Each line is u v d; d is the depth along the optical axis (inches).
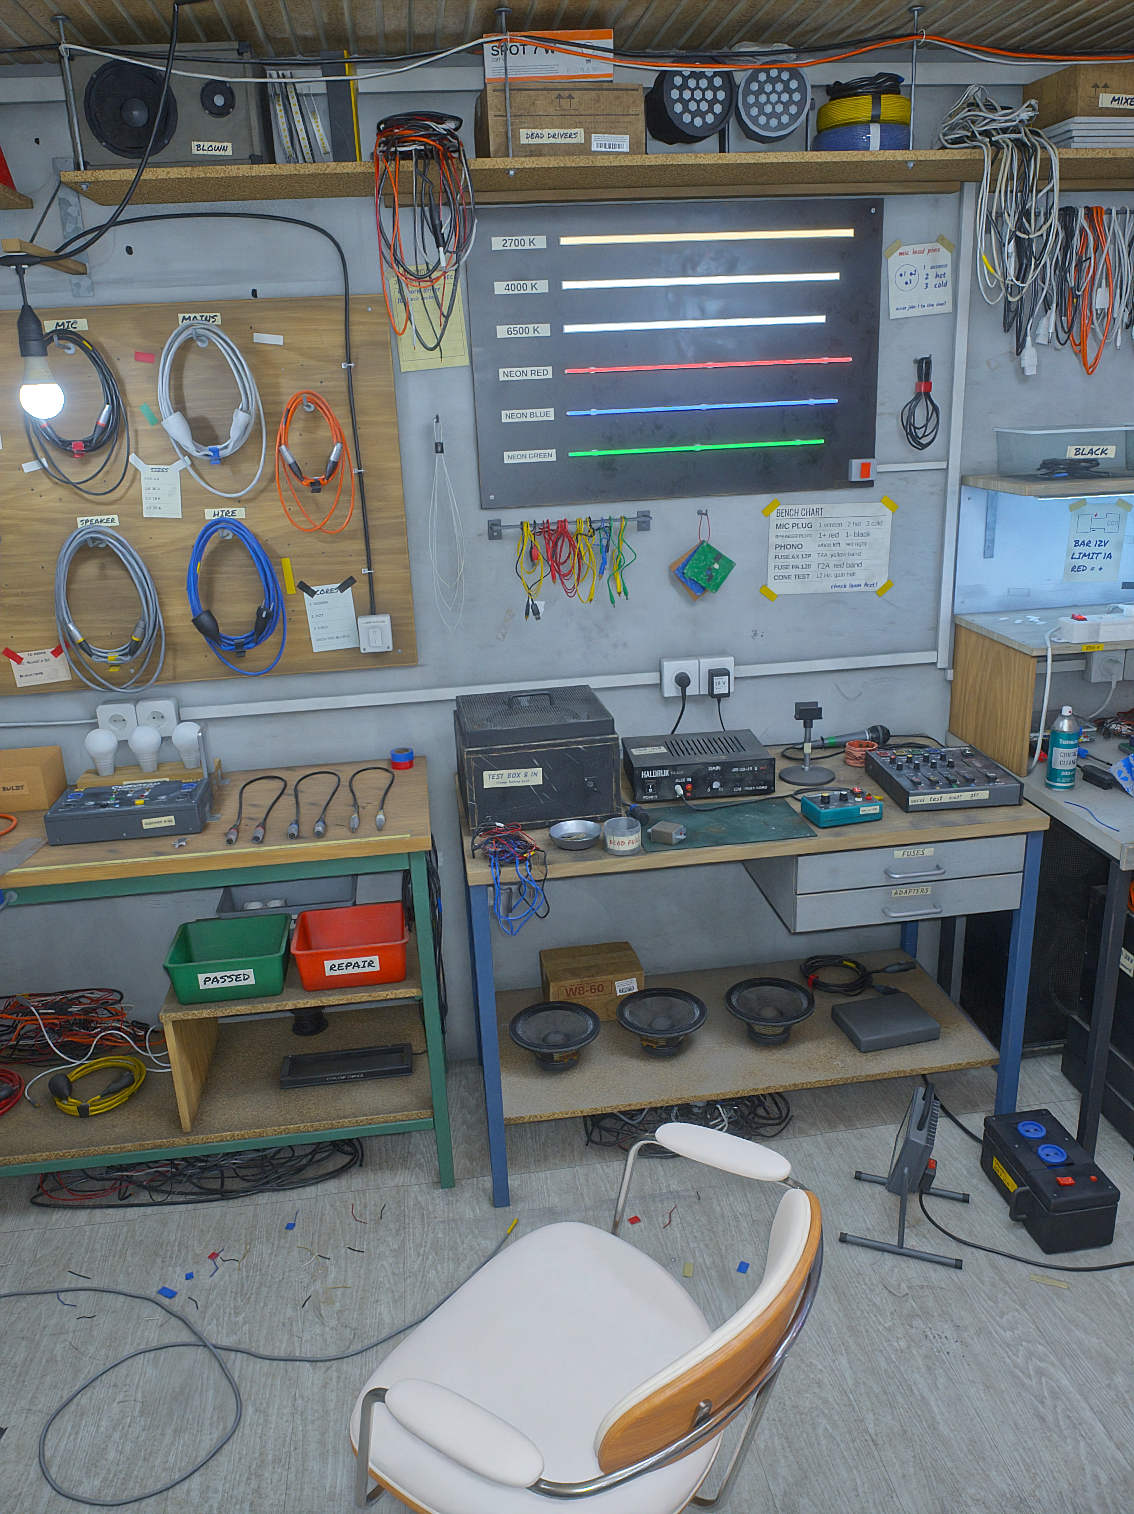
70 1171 102.14
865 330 99.14
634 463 100.05
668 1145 60.50
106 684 97.91
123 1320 85.16
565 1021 102.68
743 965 117.04
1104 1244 87.63
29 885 83.95
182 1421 76.41
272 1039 107.48
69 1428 76.15
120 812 88.20
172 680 100.34
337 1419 76.13
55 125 86.73
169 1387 79.13
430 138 80.42
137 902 106.98
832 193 94.33
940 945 119.02
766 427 100.60
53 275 89.91
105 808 88.48
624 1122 104.62
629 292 95.60
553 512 100.97
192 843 87.65
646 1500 50.47
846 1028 103.41
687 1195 95.84
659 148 92.96
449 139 83.10
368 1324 83.94
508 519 100.64
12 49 75.12
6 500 93.94
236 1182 99.87
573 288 94.66
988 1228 90.41
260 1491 71.21
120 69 77.42
